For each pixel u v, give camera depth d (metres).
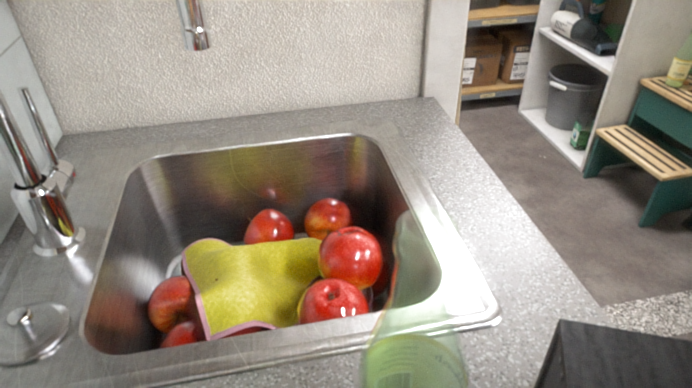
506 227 0.549
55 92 0.713
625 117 2.076
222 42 0.718
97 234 0.550
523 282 0.482
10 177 0.578
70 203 0.598
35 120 0.515
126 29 0.682
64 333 0.437
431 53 0.777
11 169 0.469
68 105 0.728
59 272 0.503
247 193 0.744
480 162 0.658
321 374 0.404
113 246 0.557
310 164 0.739
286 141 0.712
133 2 0.663
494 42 2.601
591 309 0.453
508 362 0.410
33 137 0.647
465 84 2.682
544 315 0.449
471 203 0.586
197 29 0.426
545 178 2.187
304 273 0.649
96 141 0.725
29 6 0.642
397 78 0.807
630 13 1.802
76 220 0.571
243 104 0.781
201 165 0.705
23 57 0.649
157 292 0.610
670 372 0.301
